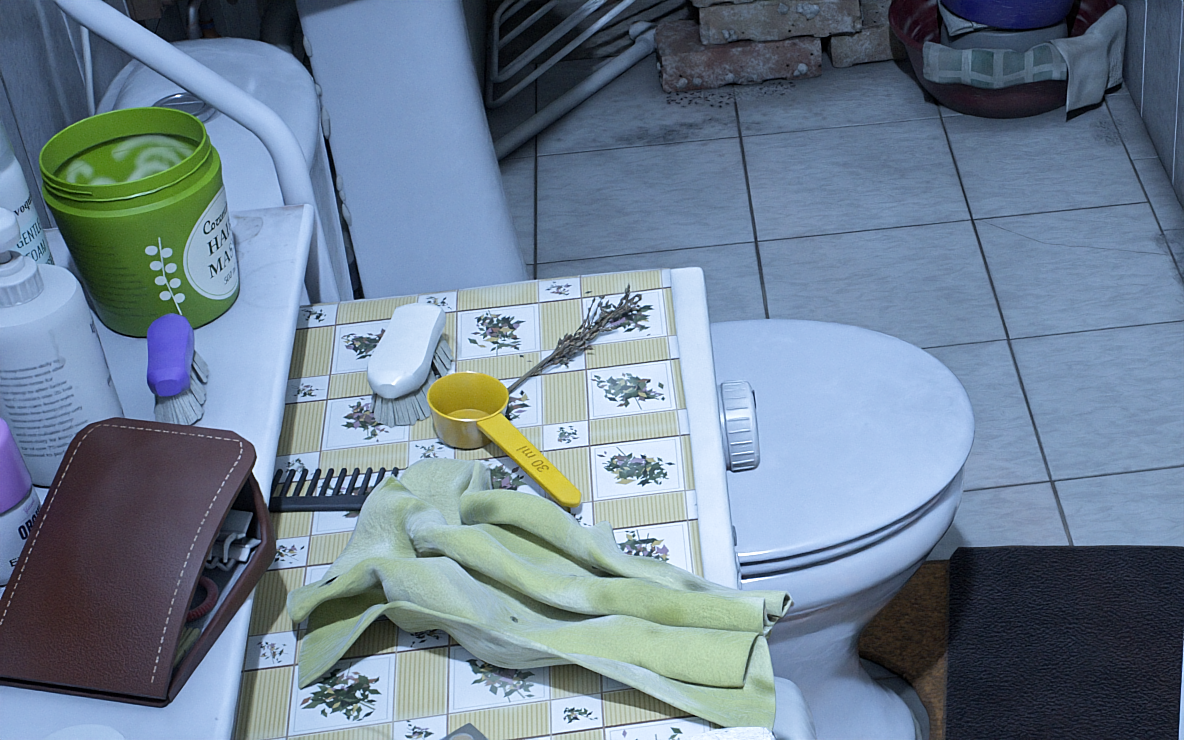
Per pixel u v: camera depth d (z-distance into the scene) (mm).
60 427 1100
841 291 2896
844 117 3276
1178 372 2730
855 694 2134
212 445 1044
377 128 2370
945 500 1932
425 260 2473
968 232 3007
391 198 2422
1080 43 3159
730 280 2923
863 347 2043
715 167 3166
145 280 1202
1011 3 3156
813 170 3152
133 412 1175
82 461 1045
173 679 996
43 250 1150
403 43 2314
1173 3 2964
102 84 1999
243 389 1189
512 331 1315
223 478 1029
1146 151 3173
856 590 1889
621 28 3534
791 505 1856
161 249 1193
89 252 1191
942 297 2878
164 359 1152
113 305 1217
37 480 1118
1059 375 2731
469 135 2411
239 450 1043
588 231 3033
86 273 1208
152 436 1050
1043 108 3249
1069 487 2550
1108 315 2835
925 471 1895
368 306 1338
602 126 3271
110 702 995
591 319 1324
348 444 1229
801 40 3341
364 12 2284
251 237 1316
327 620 1105
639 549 1149
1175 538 2471
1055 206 3056
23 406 1087
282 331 1234
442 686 1069
